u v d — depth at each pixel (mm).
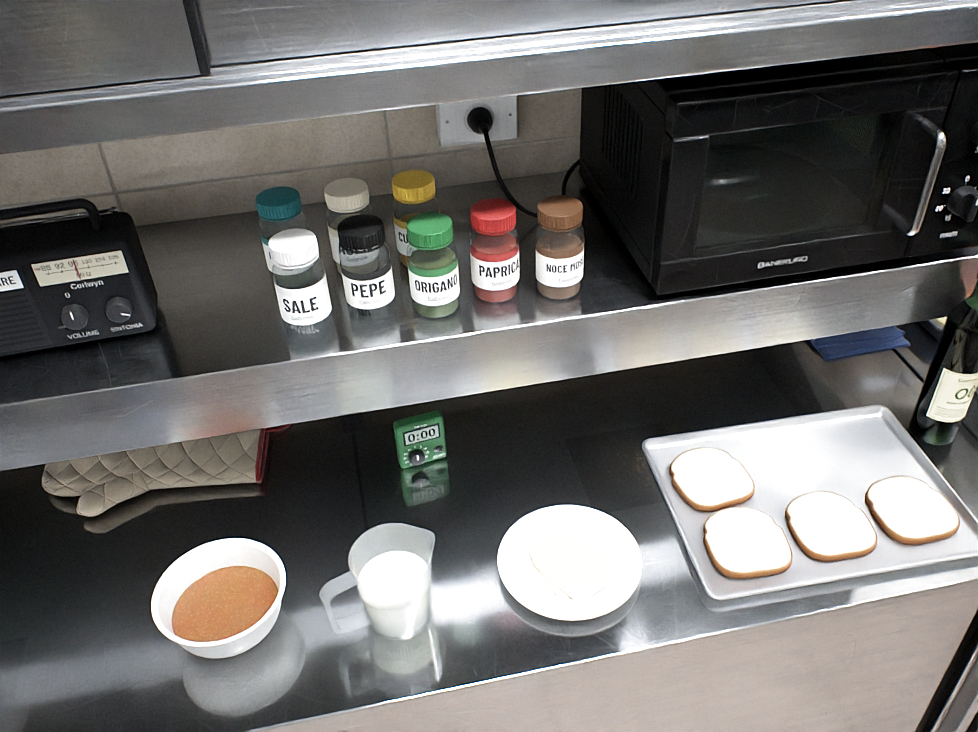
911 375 1464
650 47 892
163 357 1089
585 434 1380
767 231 1132
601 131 1254
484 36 890
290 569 1194
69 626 1134
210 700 1047
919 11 930
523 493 1287
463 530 1237
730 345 1212
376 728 1149
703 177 1039
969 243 1190
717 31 898
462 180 1419
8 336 1070
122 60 812
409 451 1312
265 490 1309
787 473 1299
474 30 884
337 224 1189
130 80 824
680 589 1148
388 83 858
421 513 1264
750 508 1231
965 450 1326
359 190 1145
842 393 1435
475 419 1415
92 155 1272
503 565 1165
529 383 1178
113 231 1054
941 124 1063
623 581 1140
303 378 1094
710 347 1206
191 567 1128
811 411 1404
